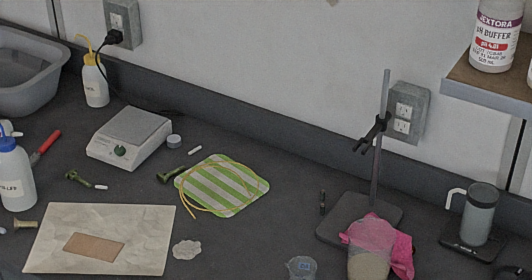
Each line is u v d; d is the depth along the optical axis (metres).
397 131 1.663
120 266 1.597
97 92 1.996
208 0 1.788
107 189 1.783
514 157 1.605
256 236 1.671
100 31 2.029
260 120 1.885
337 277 1.583
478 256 1.617
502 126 1.580
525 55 1.377
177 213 1.724
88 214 1.717
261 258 1.622
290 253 1.634
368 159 1.781
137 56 2.010
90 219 1.704
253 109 1.878
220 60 1.871
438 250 1.645
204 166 1.839
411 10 1.540
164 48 1.945
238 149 1.902
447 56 1.556
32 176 1.702
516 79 1.317
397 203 1.757
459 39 1.522
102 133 1.866
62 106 2.032
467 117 1.610
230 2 1.759
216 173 1.825
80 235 1.662
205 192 1.773
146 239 1.659
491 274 1.595
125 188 1.786
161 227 1.687
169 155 1.880
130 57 2.025
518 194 1.649
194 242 1.654
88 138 1.928
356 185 1.803
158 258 1.616
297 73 1.774
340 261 1.618
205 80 1.934
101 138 1.857
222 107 1.926
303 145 1.859
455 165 1.692
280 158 1.877
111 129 1.872
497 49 1.298
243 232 1.680
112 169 1.838
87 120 1.986
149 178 1.814
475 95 1.281
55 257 1.616
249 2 1.731
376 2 1.570
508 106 1.262
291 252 1.636
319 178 1.821
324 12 1.646
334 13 1.635
